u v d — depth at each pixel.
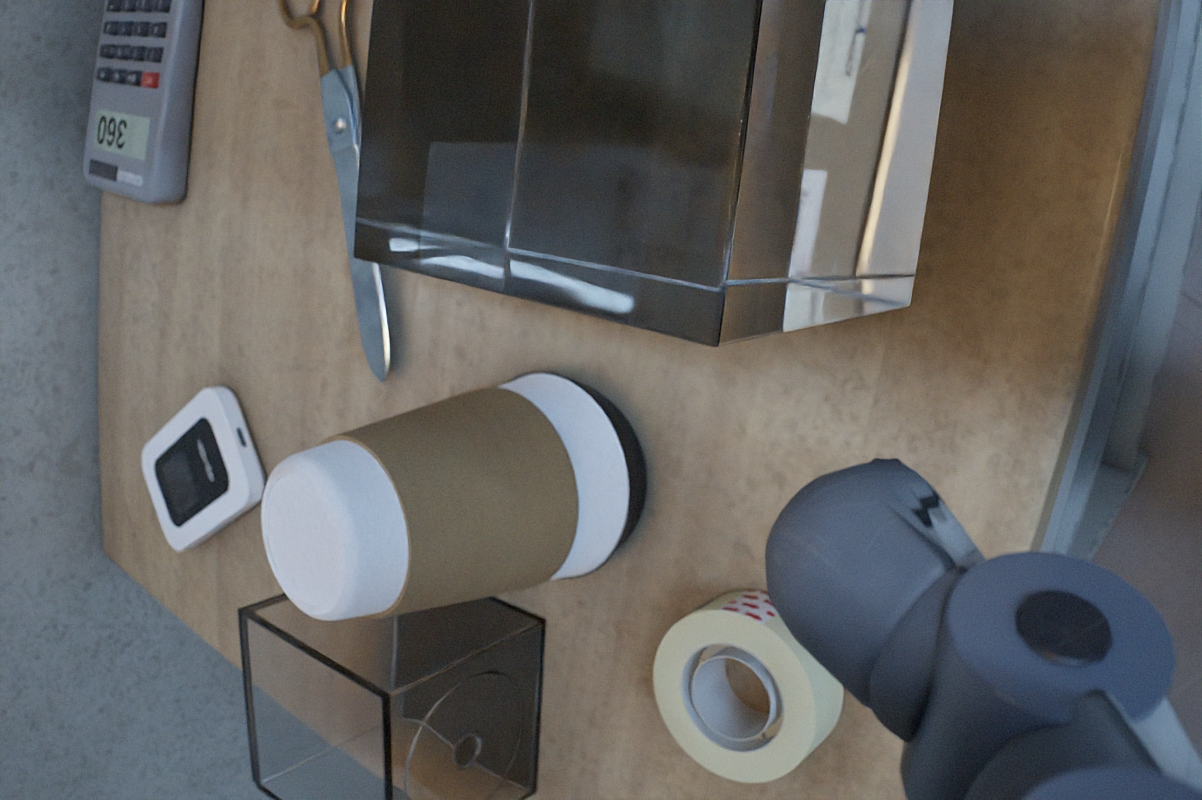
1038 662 0.067
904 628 0.075
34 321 0.501
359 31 0.363
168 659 0.643
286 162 0.400
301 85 0.388
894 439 0.265
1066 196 0.228
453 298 0.354
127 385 0.516
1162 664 0.066
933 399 0.257
